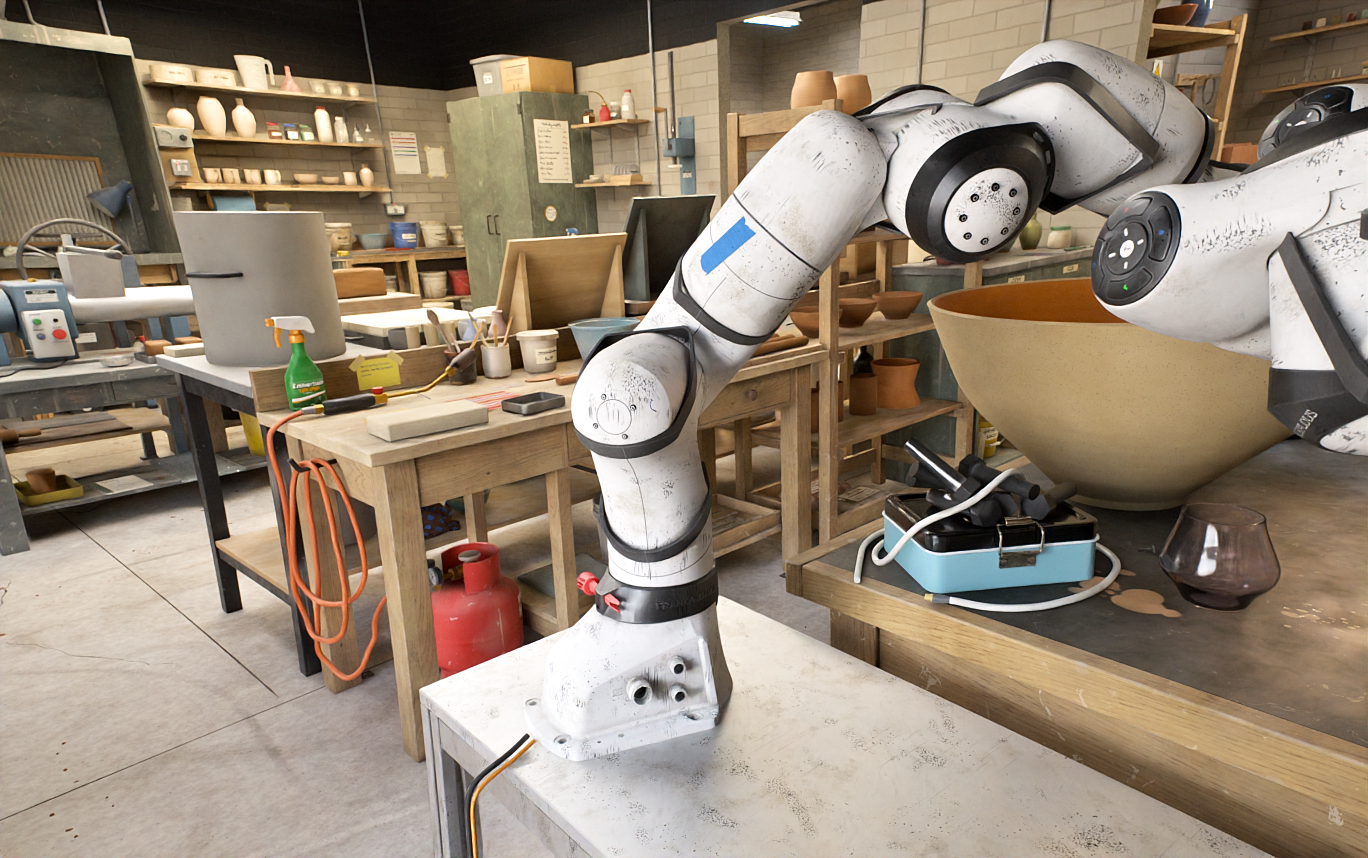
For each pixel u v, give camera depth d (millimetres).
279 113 6658
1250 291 581
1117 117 770
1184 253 556
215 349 2524
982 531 1033
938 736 890
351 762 2118
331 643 2368
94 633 2848
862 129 775
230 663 2606
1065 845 753
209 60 6346
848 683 983
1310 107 885
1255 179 550
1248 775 862
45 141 5725
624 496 869
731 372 906
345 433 2010
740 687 981
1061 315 1530
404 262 7417
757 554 3167
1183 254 556
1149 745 917
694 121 5559
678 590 900
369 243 6985
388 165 7216
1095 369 1103
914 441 1083
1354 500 1305
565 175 6182
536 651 1078
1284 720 807
